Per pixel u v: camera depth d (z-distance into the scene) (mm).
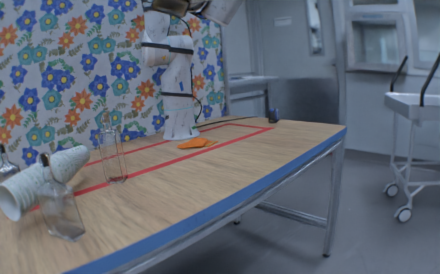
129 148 987
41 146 824
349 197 1840
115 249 372
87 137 971
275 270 1203
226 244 1470
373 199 1742
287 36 2916
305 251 1319
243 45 3159
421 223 1293
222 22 778
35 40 740
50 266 306
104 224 447
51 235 393
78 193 586
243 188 585
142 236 412
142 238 406
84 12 867
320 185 2116
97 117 994
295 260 1258
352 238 1349
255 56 3217
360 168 2353
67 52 853
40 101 802
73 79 893
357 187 1978
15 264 287
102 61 974
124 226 443
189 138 1065
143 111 1154
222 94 1503
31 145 791
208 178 652
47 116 832
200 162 774
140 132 1155
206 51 1377
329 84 2711
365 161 2512
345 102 2557
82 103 937
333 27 2492
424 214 1376
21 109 745
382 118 2309
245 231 1590
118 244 386
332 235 1193
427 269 899
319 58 2714
